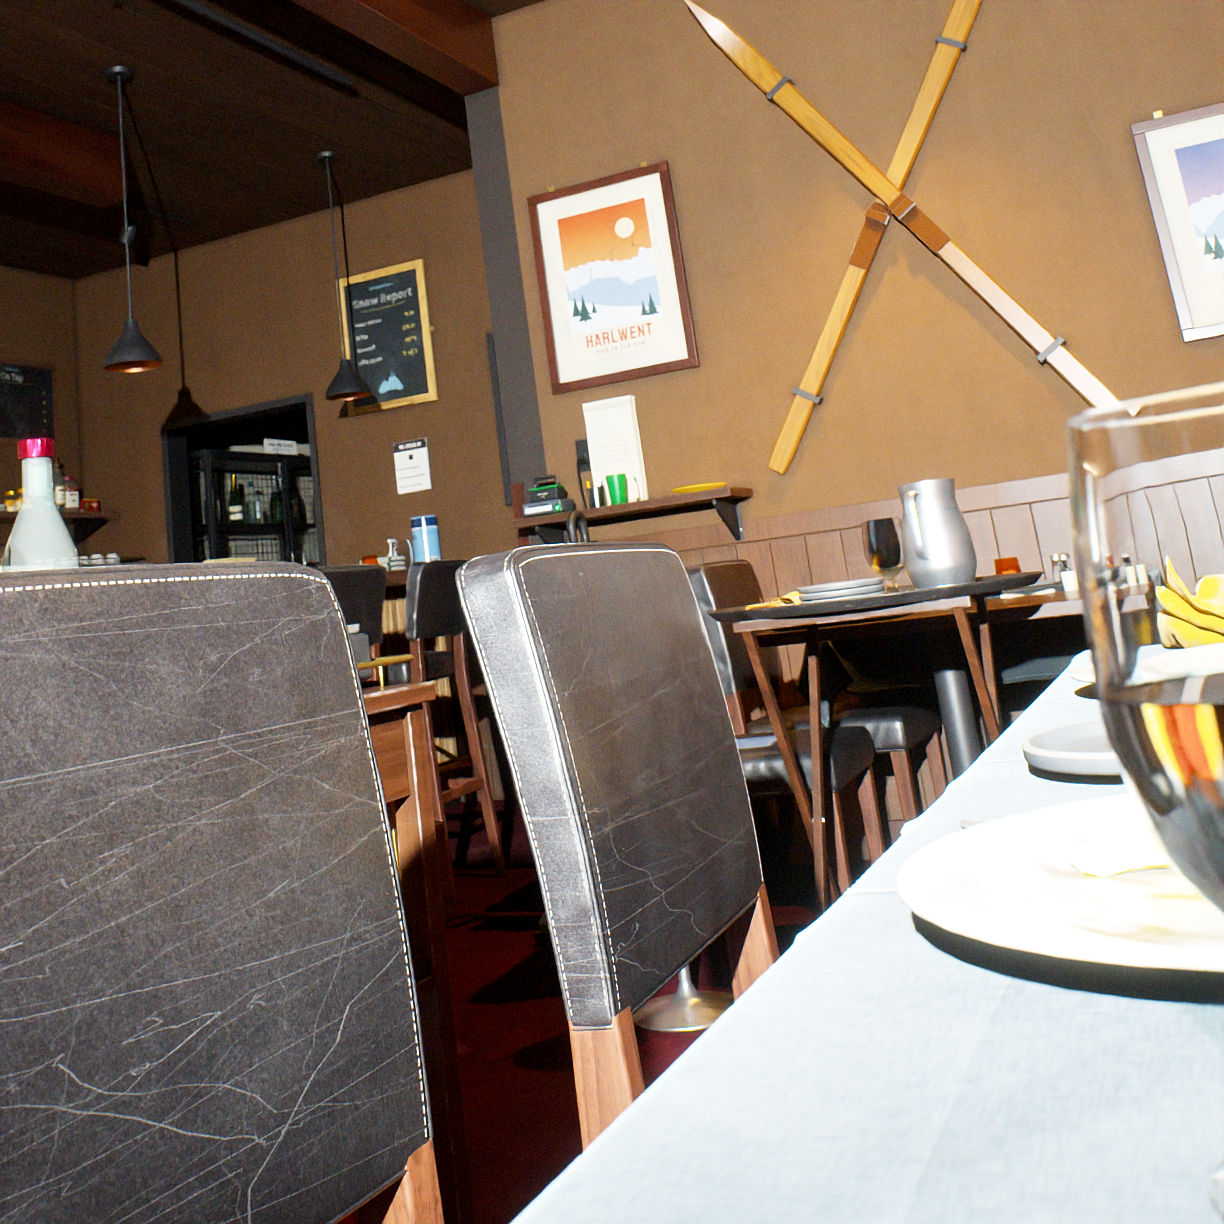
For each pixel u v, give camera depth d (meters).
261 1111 0.720
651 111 4.969
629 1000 1.063
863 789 3.466
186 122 6.042
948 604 2.516
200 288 7.866
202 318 7.820
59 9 4.845
